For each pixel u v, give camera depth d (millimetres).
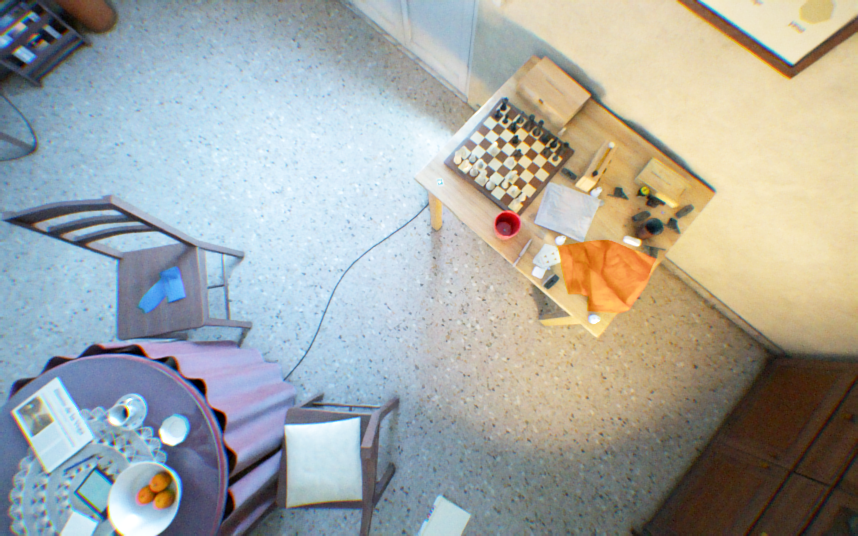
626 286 1502
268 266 2301
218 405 1500
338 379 2180
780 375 1986
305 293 2269
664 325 2211
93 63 2560
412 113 2467
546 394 2152
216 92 2511
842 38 924
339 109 2478
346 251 2311
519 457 2095
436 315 2237
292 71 2531
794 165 1266
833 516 1346
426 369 2183
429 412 2142
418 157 2413
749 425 1915
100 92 2521
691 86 1309
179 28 2599
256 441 1594
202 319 1795
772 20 1003
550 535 2025
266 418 1799
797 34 989
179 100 2503
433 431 2124
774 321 1957
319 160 2417
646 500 2050
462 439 2115
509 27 1697
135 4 2637
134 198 2387
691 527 1764
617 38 1368
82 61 2563
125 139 2459
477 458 2097
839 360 1836
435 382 2170
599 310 1487
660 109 1468
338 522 2049
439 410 2143
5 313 2270
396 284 2272
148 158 2434
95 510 1374
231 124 2469
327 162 2414
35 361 2218
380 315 2241
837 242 1369
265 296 2269
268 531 2045
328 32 2580
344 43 2564
